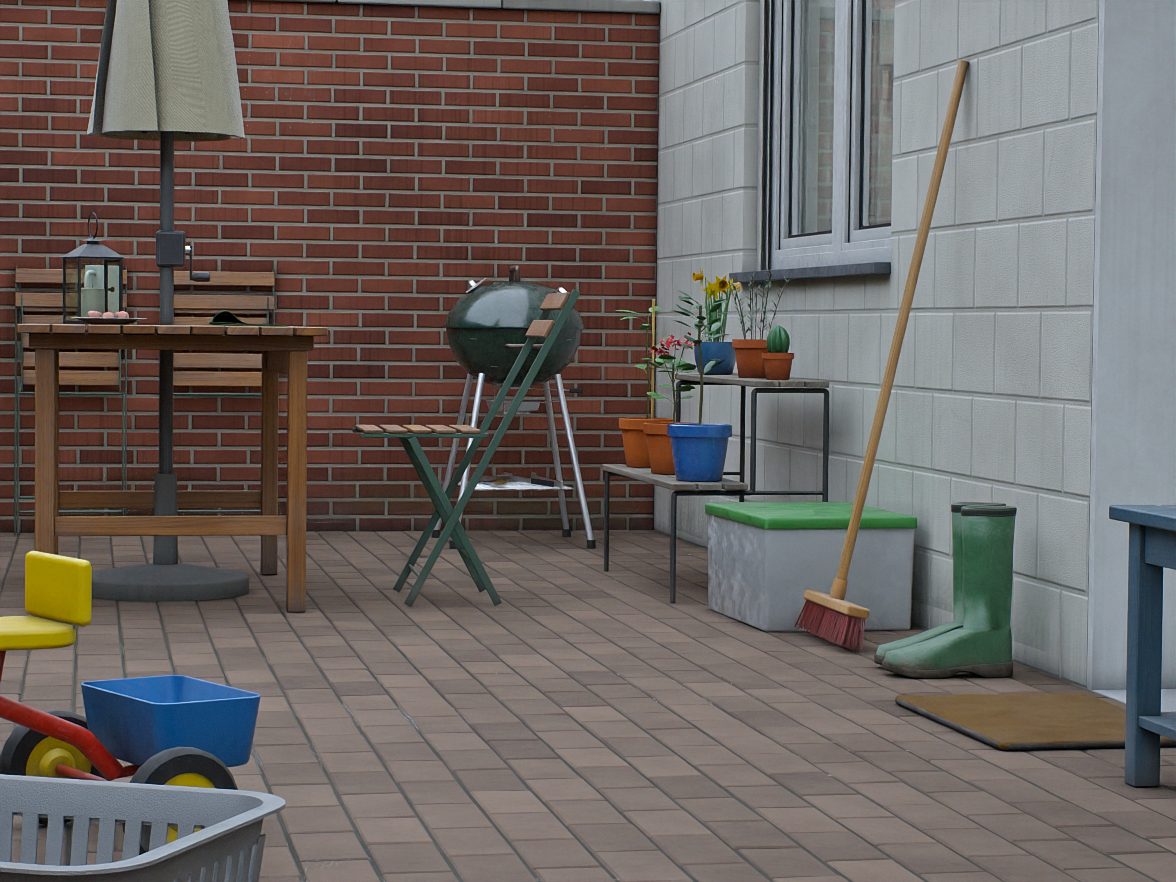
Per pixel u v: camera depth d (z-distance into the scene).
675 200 9.474
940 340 6.526
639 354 9.778
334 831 3.918
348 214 9.558
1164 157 5.520
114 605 7.003
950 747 4.758
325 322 9.558
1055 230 5.754
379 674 5.673
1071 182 5.661
